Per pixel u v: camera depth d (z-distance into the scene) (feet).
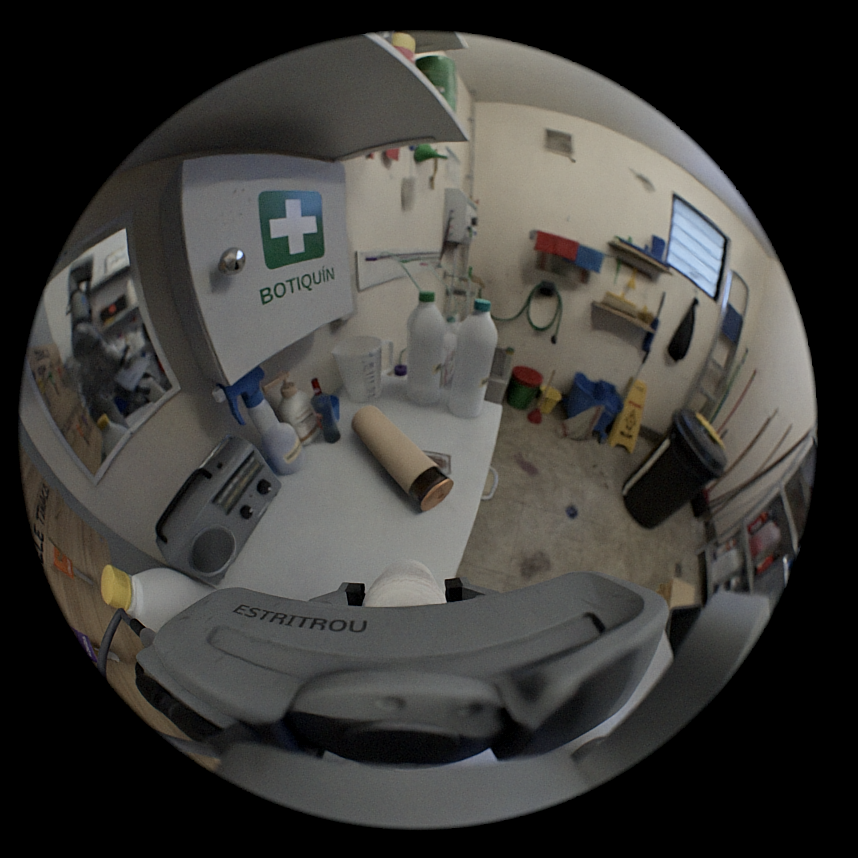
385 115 0.356
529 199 3.142
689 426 2.249
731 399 2.383
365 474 1.426
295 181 0.524
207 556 0.722
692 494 2.239
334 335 1.812
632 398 4.781
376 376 1.814
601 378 5.334
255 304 0.729
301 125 0.295
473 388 1.890
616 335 4.362
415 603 0.347
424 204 2.158
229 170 0.245
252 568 0.917
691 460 2.166
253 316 0.746
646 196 1.381
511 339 5.947
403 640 0.194
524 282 4.731
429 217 2.424
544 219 3.364
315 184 0.620
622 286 3.473
